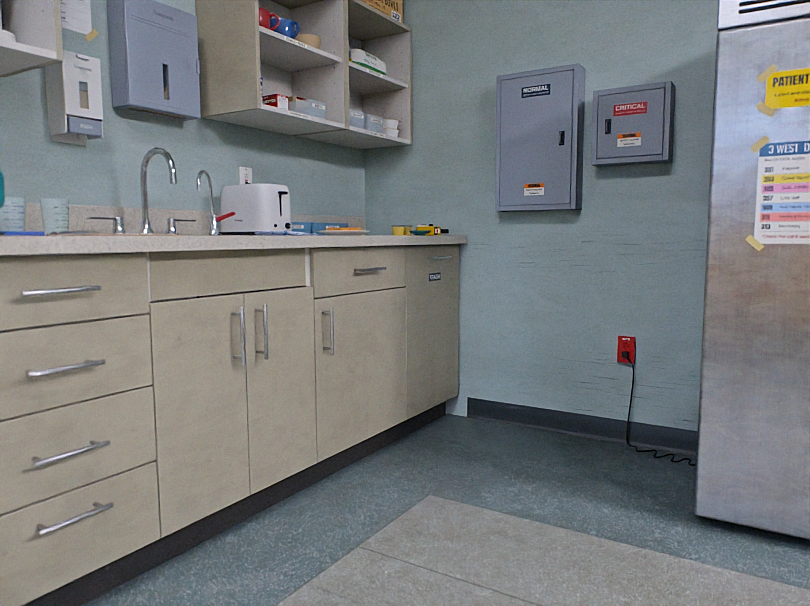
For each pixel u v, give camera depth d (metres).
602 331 2.704
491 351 2.998
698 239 2.467
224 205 2.324
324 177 3.020
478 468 2.410
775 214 1.717
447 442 2.716
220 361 1.766
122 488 1.521
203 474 1.735
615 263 2.647
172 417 1.636
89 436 1.441
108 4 2.020
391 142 3.024
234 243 1.735
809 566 1.685
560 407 2.837
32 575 1.346
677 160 2.481
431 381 2.841
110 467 1.491
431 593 1.566
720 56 1.754
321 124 2.533
